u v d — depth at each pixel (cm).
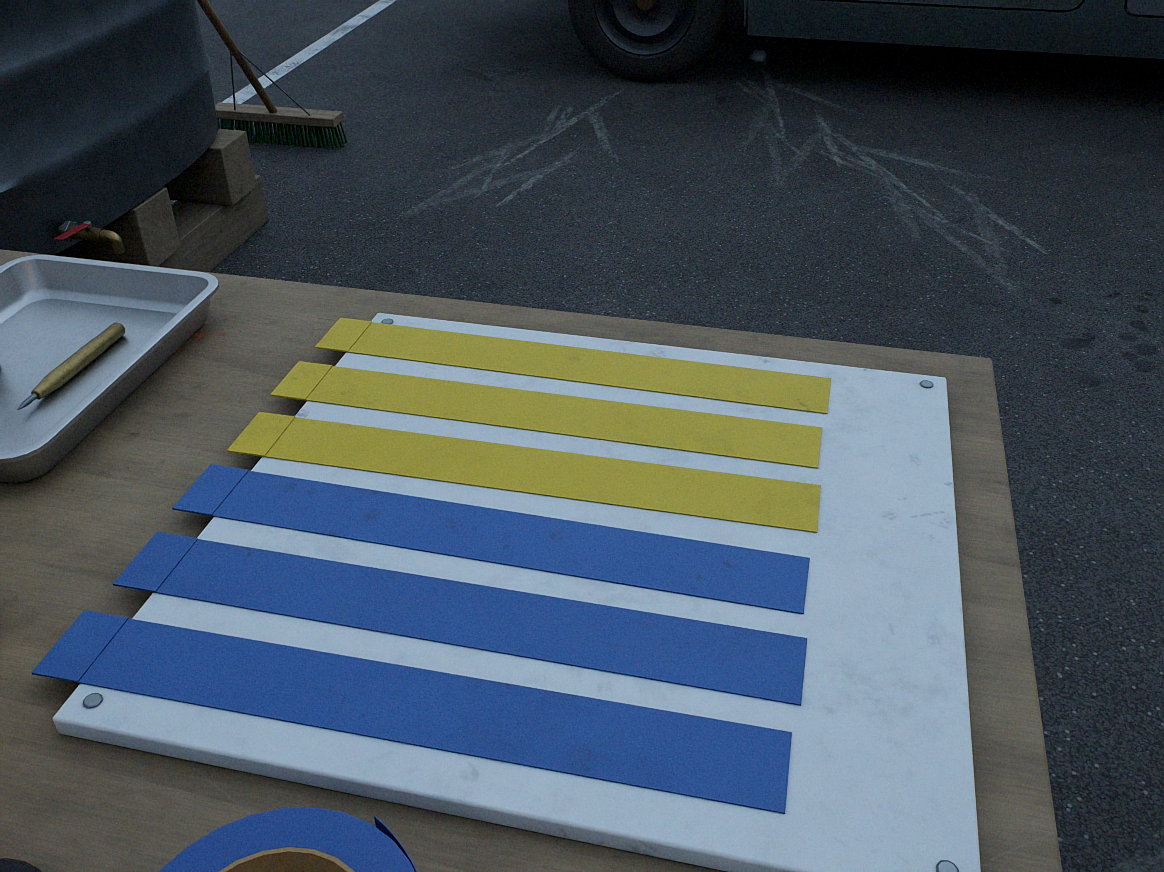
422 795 51.2
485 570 63.8
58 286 94.0
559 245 299.8
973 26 376.1
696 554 64.7
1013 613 62.4
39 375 83.5
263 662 57.8
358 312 92.2
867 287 278.3
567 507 68.5
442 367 82.4
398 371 82.0
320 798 52.5
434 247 299.3
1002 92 405.1
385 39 468.6
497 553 64.8
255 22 492.7
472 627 59.8
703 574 63.2
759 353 86.3
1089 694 167.8
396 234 306.3
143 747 54.5
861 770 52.1
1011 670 58.9
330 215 317.3
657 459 72.6
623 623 60.0
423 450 73.5
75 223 226.8
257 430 75.4
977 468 73.7
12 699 57.7
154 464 74.7
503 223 312.0
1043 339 256.3
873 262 290.0
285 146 363.7
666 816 50.0
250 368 84.9
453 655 58.3
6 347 87.0
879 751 53.0
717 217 314.4
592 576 63.2
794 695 55.7
